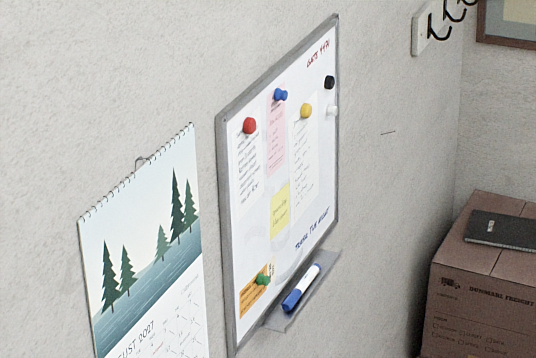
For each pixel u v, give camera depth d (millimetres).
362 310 2358
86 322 1272
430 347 2740
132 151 1304
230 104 1527
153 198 1365
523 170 2888
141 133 1316
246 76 1572
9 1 1026
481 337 2655
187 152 1431
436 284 2646
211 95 1477
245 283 1686
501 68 2785
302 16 1732
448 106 2770
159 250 1405
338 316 2201
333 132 1944
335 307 2170
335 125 1942
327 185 1965
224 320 1656
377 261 2398
